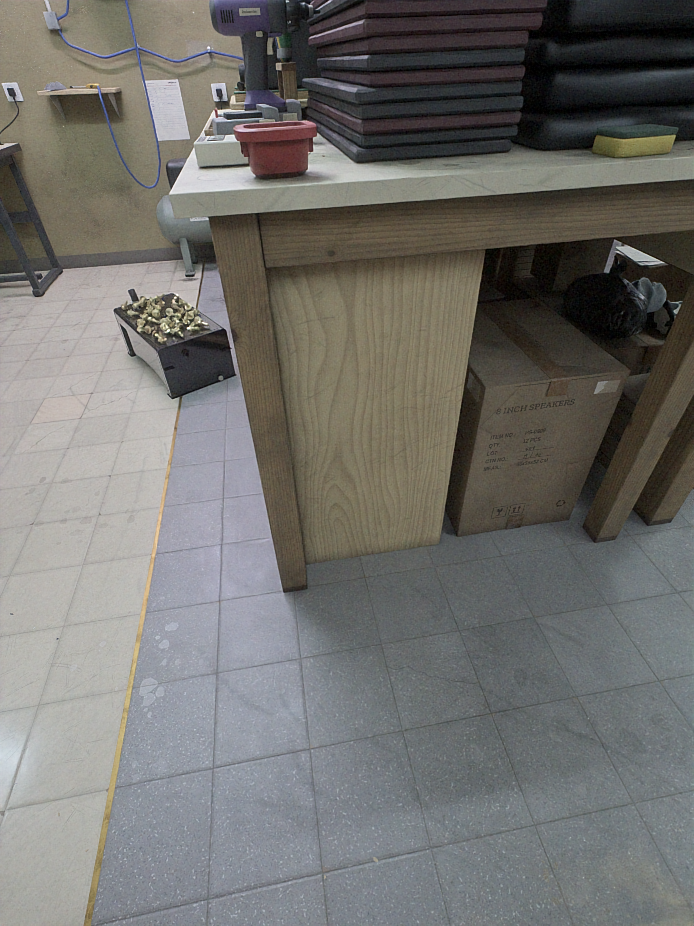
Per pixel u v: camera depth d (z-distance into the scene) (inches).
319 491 46.19
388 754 38.49
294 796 36.51
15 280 122.77
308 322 34.91
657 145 27.61
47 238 126.63
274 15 32.67
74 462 68.44
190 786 37.25
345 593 50.19
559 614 47.55
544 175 26.56
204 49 110.62
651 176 27.57
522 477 50.79
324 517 48.70
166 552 55.21
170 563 53.97
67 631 47.86
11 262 131.91
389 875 32.85
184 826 35.32
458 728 39.81
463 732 39.56
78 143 117.76
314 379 38.07
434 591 50.03
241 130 24.24
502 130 29.77
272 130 24.18
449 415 42.79
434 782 36.92
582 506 58.68
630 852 33.41
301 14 33.20
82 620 48.75
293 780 37.32
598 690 41.82
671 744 38.45
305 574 48.92
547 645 45.11
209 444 70.68
